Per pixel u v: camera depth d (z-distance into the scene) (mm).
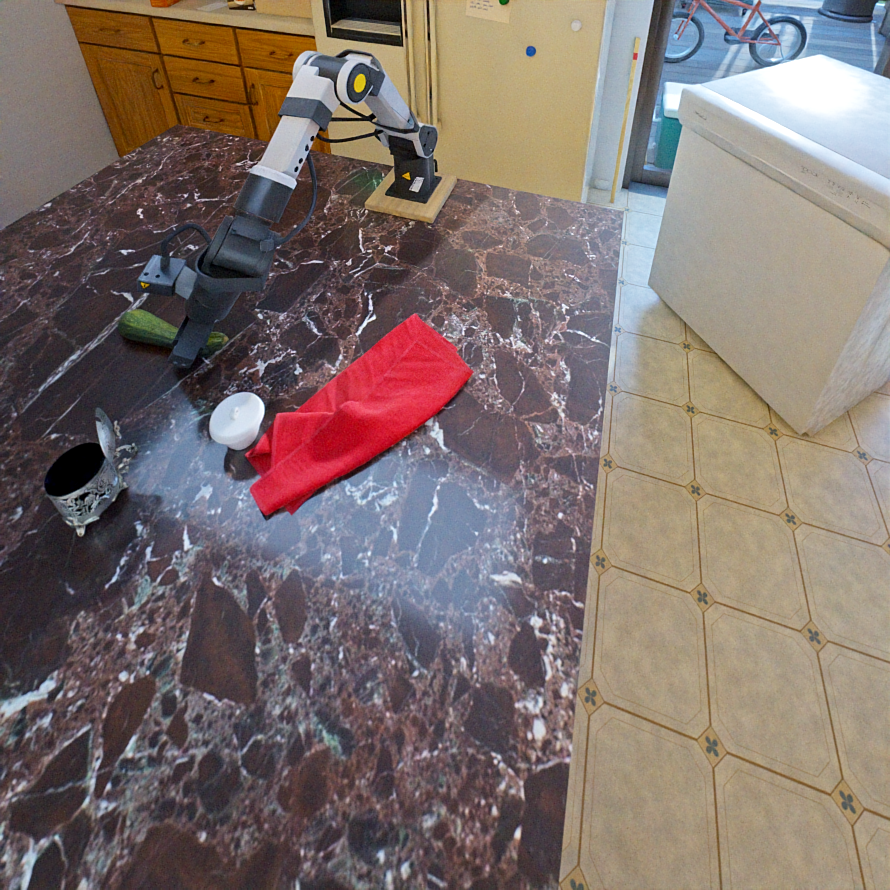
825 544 1292
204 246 928
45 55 2140
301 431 639
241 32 1958
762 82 1592
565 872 877
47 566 525
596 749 995
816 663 1106
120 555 535
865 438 1522
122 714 440
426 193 1045
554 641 486
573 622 498
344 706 447
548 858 383
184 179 1102
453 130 1700
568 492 595
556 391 702
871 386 1604
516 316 809
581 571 532
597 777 965
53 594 507
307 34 1862
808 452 1484
